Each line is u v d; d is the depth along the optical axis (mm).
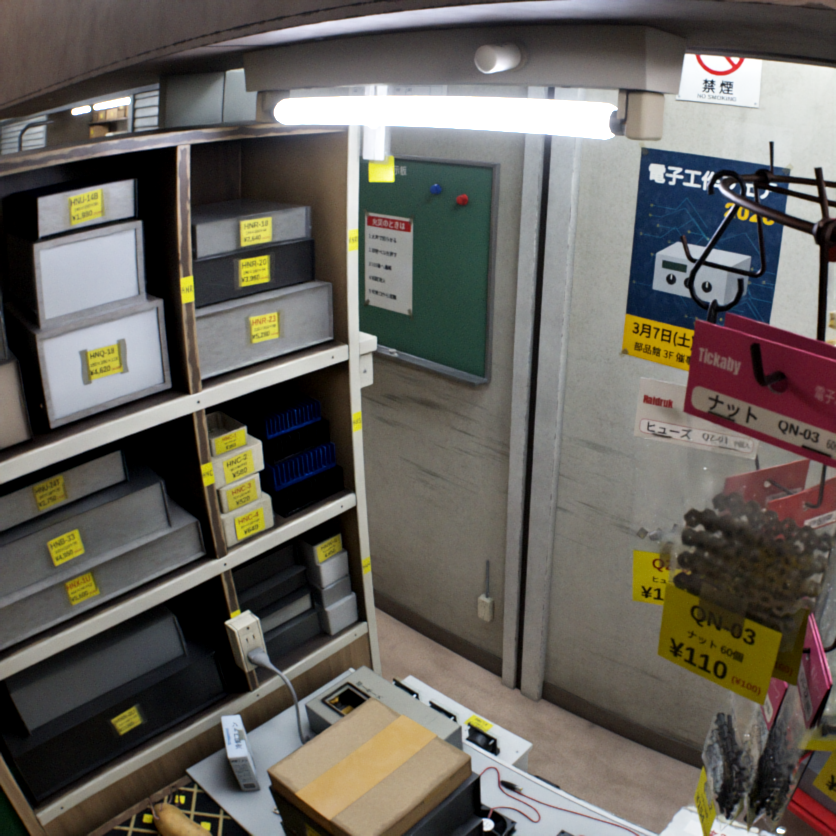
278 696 1027
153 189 765
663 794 1950
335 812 589
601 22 460
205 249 839
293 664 1055
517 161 1889
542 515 2096
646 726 2136
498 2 393
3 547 625
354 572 1167
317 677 1100
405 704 993
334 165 955
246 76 707
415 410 2335
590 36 480
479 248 2013
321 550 1101
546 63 508
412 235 2140
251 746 920
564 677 2277
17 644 631
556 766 2058
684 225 1677
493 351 2091
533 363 1997
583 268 1860
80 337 692
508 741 1143
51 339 657
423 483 2403
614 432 1930
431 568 2500
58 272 662
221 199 1066
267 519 974
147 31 629
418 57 570
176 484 908
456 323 2128
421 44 562
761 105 1501
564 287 1863
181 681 879
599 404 1935
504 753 1114
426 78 575
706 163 1609
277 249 927
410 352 2265
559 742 2161
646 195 1712
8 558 632
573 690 2271
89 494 759
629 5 372
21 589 649
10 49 986
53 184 742
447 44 548
